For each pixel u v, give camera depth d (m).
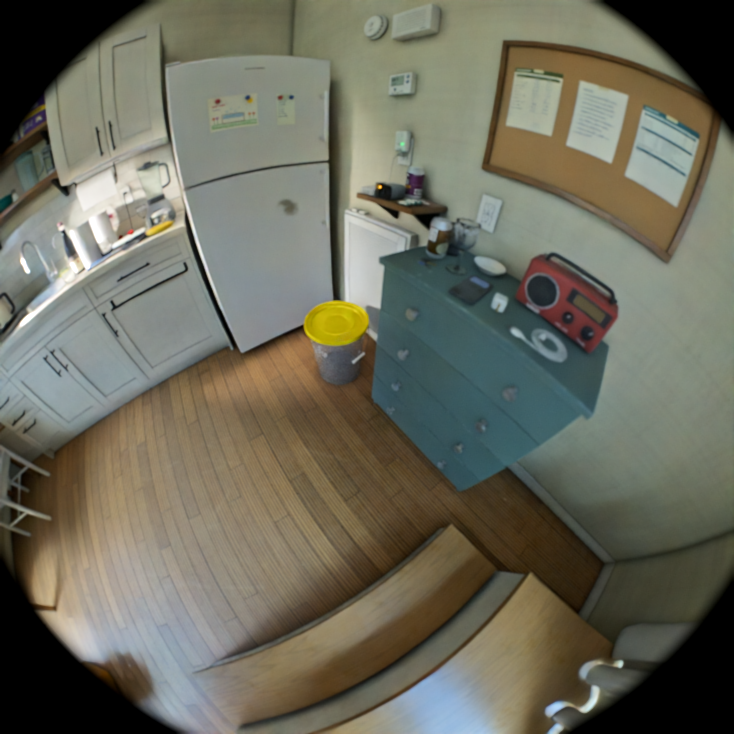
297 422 1.189
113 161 0.505
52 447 0.645
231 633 0.444
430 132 0.599
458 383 0.658
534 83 0.262
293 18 0.454
